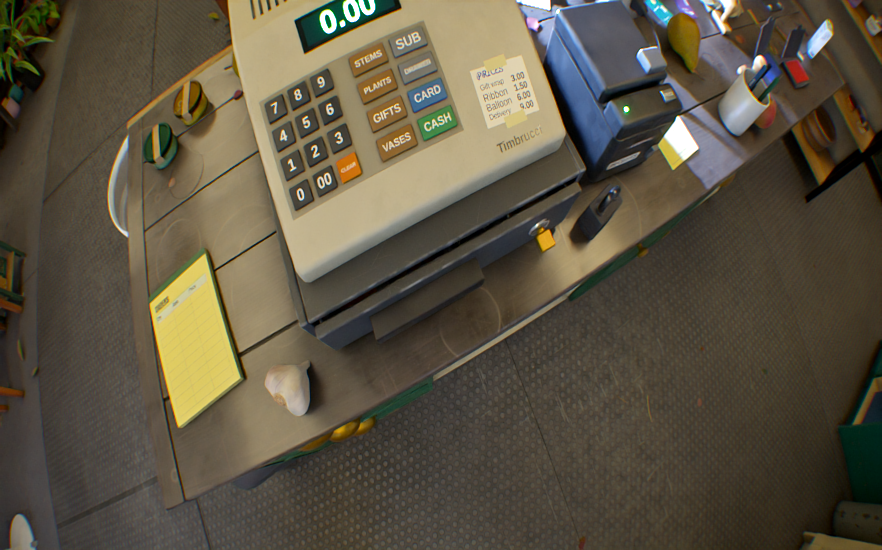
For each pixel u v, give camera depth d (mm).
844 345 1325
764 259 1471
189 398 473
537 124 413
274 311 516
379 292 417
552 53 528
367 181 389
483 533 1243
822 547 929
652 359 1378
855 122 1114
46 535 1165
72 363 1406
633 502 1241
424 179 397
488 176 415
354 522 1261
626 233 534
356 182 387
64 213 1641
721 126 589
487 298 514
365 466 1313
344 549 1235
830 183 1343
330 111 377
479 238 430
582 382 1368
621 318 1425
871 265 1439
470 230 420
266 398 485
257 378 492
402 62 389
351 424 793
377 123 384
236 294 523
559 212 473
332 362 497
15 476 1231
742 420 1286
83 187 1678
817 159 1455
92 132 1787
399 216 396
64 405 1349
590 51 451
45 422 1320
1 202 1732
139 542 1202
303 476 1304
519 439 1325
